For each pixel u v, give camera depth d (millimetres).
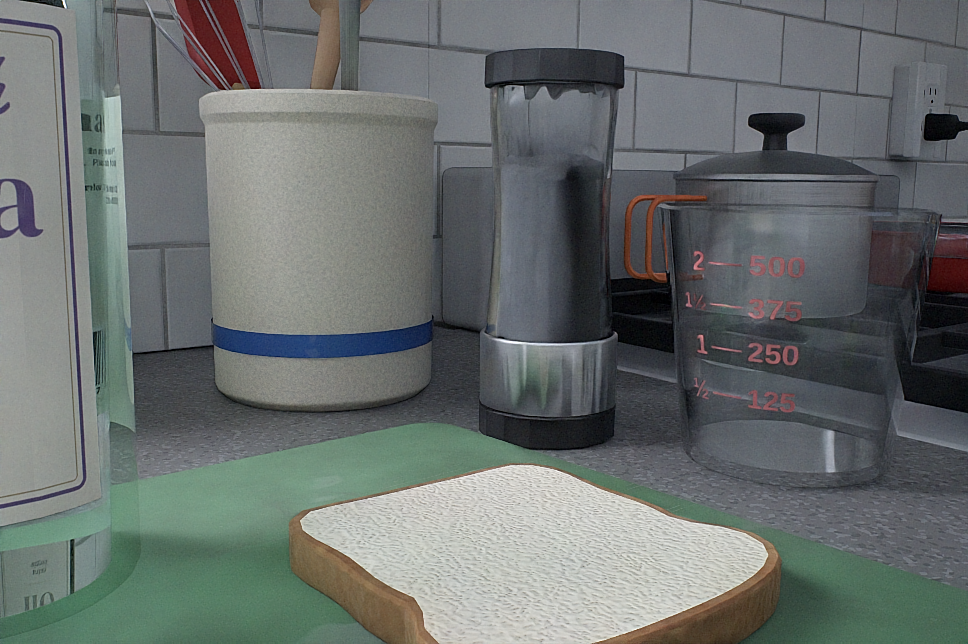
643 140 903
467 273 734
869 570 269
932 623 237
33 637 225
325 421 467
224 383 501
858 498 363
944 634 232
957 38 1241
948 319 705
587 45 844
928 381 470
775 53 1010
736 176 623
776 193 616
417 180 495
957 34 1240
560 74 397
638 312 774
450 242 749
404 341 498
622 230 805
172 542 284
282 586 254
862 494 367
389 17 717
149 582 256
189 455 408
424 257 510
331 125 459
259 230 469
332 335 474
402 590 223
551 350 414
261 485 337
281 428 453
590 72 400
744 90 986
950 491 372
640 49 885
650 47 893
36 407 217
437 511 276
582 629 205
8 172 207
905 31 1162
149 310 633
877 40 1127
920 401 474
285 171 461
